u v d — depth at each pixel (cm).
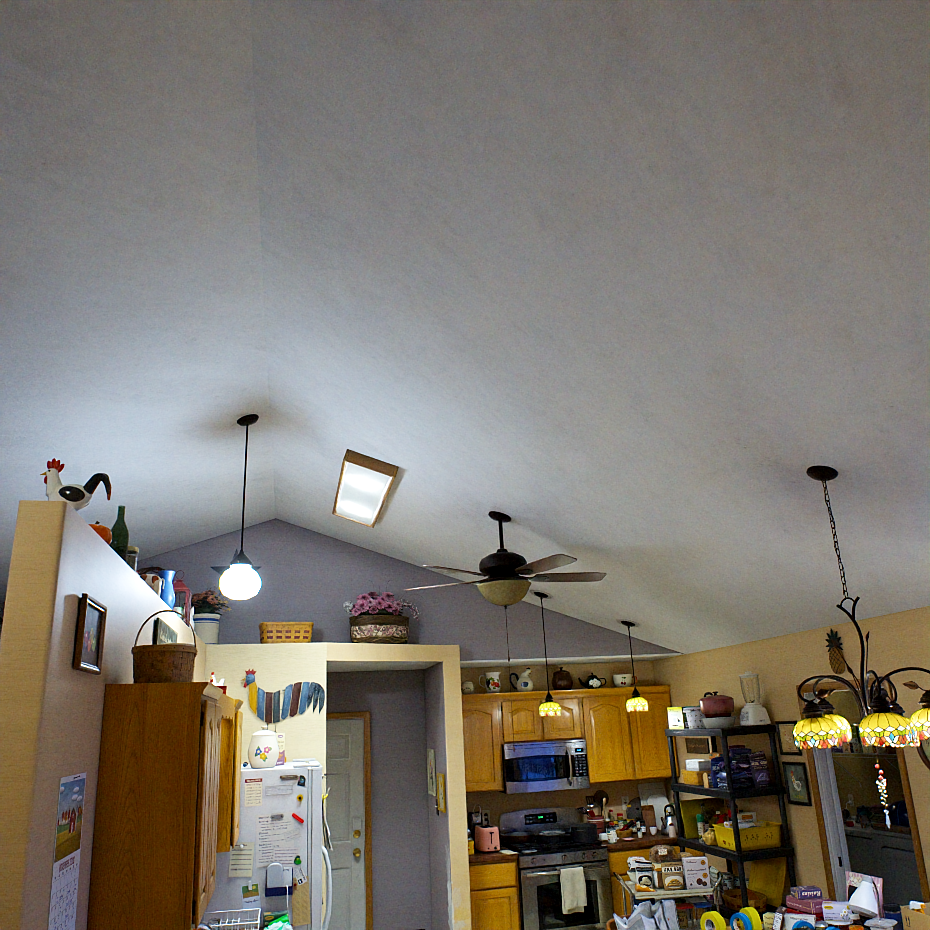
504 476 424.2
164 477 466.8
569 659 677.6
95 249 250.6
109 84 193.3
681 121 184.5
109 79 191.9
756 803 578.6
